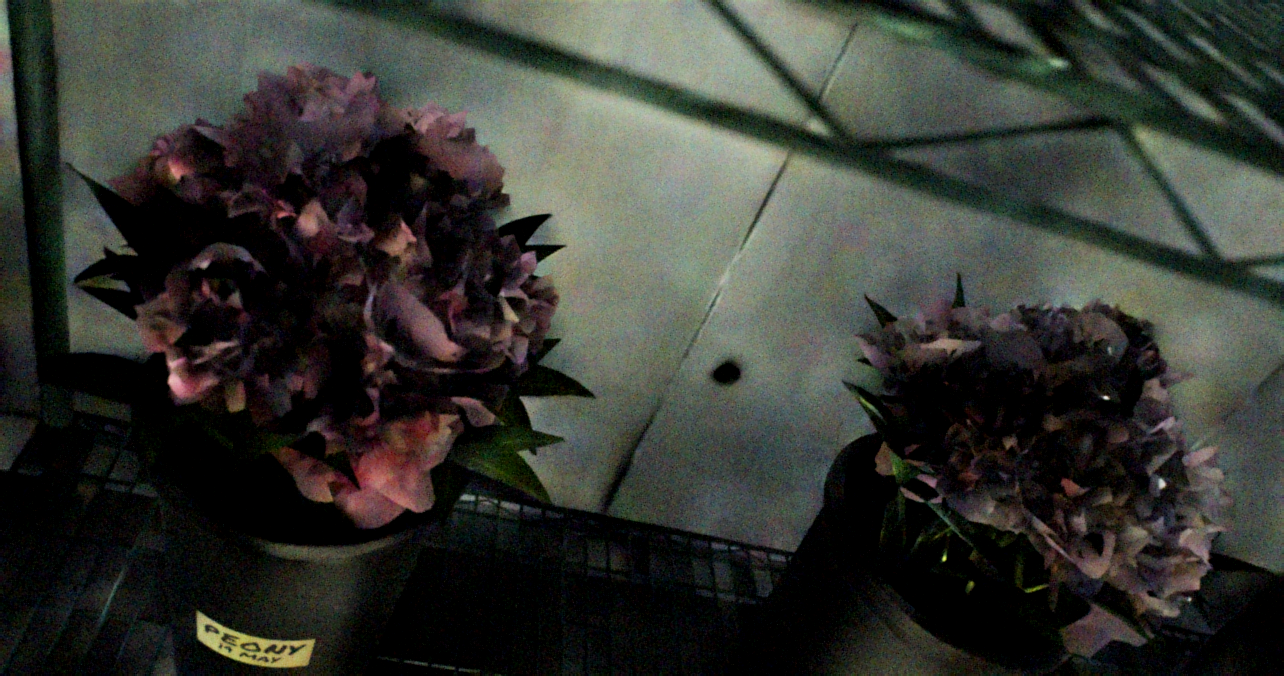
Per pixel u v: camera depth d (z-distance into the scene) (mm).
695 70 684
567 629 1024
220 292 382
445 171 450
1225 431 968
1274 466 1009
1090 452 484
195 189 418
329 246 418
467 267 419
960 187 195
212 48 661
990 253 805
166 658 854
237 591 512
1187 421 956
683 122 712
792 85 179
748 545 1021
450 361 418
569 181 742
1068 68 176
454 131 457
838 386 904
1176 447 540
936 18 169
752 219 773
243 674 580
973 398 530
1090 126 187
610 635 873
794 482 997
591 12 653
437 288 411
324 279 420
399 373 418
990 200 197
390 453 419
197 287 379
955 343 544
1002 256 807
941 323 579
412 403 423
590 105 700
